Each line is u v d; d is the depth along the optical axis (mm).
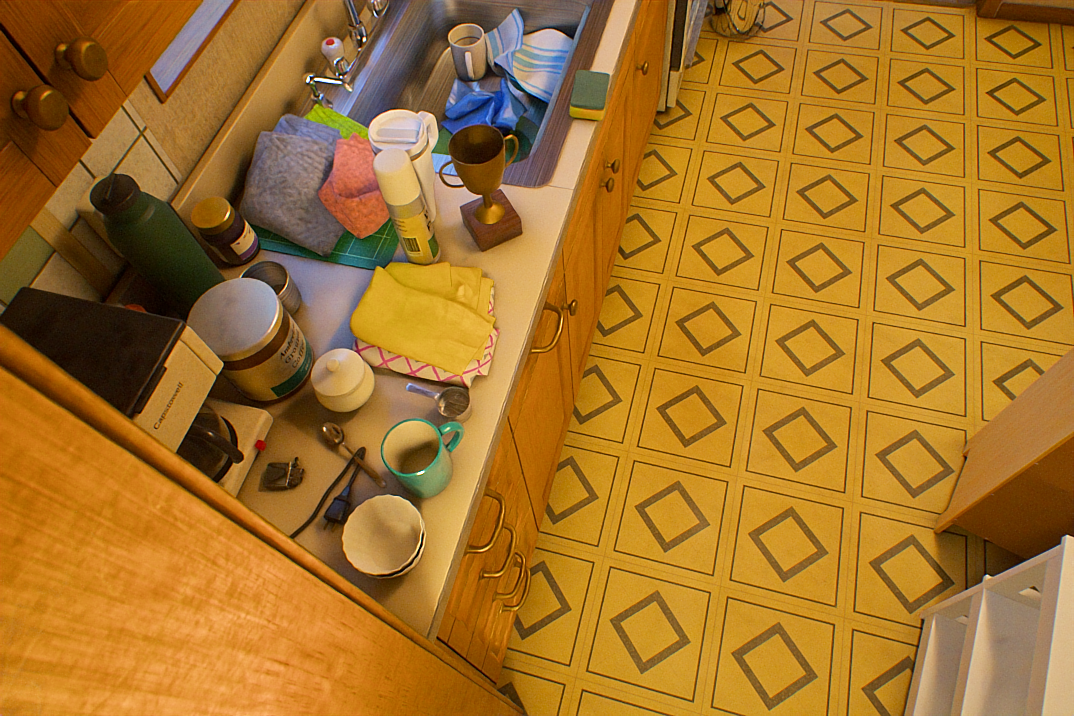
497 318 1130
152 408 809
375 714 614
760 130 2530
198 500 317
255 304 990
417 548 893
